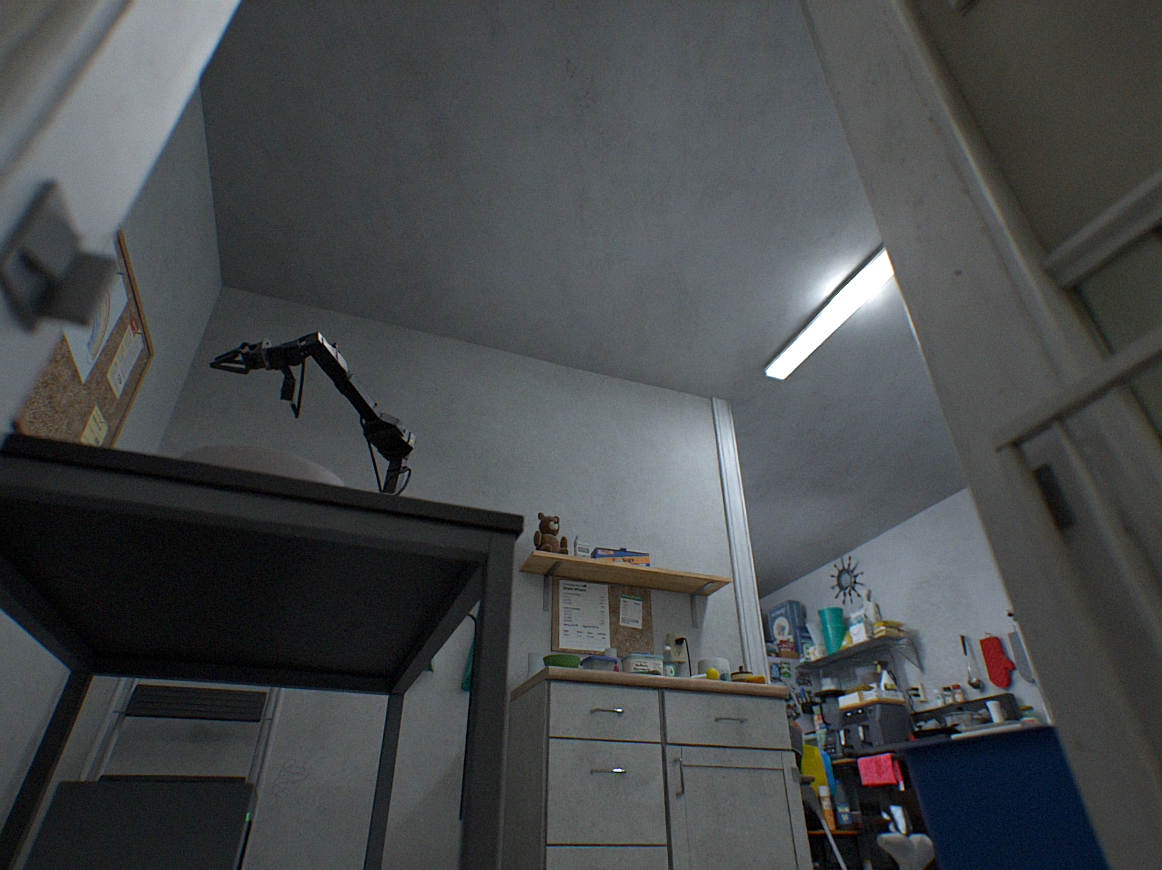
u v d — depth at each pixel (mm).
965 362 825
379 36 2025
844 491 4548
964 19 1026
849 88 1169
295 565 1122
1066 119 830
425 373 3058
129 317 1920
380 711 2286
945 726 3956
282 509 899
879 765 3857
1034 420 685
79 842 1026
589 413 3281
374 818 1660
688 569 3026
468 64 2095
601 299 2984
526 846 1987
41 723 1938
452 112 2230
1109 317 733
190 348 2623
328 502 922
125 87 518
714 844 2032
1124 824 583
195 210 2353
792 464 4230
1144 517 614
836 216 2594
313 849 2031
